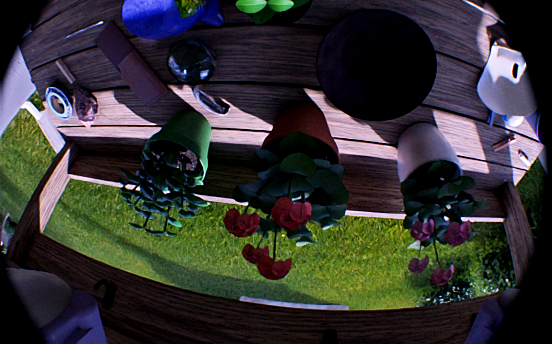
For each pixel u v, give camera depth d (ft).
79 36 1.087
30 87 2.895
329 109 1.373
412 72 1.027
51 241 1.398
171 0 0.655
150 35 0.737
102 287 1.229
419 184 1.175
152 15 0.675
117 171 1.858
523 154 1.214
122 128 1.717
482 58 0.863
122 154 1.986
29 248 1.324
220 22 1.041
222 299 1.244
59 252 1.348
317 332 1.111
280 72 1.243
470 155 1.391
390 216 1.587
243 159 1.806
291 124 1.150
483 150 1.323
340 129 1.470
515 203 1.330
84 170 1.878
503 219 1.441
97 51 1.190
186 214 1.200
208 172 1.828
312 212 1.070
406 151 1.242
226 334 1.114
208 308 1.208
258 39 1.112
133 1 0.630
